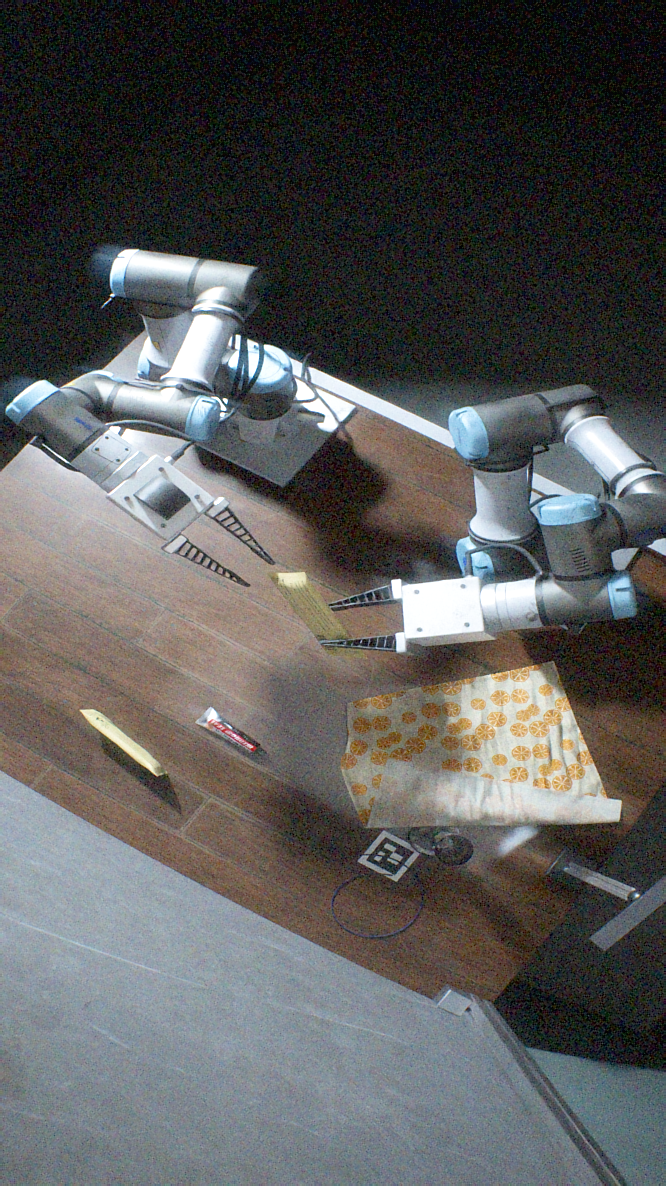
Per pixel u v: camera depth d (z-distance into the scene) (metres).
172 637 1.244
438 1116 0.645
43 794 1.183
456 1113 0.672
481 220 2.364
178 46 2.208
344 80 2.534
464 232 2.350
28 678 1.226
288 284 2.289
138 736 1.207
